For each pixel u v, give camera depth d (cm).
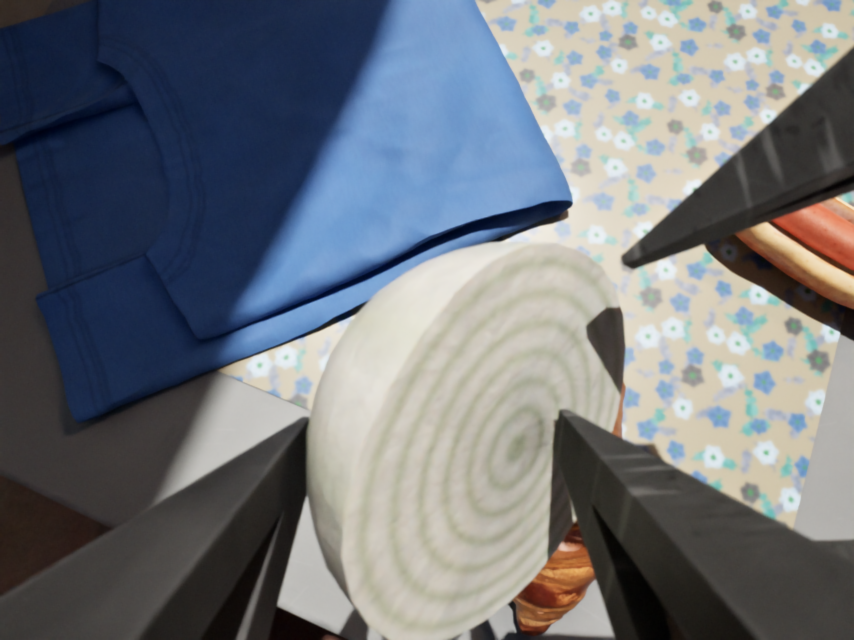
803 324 31.3
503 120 32.6
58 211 33.4
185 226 32.1
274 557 8.8
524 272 9.0
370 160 33.2
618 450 8.7
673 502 7.2
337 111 33.9
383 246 30.5
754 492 29.2
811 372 30.7
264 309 30.5
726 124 34.5
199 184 33.5
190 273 31.6
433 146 33.2
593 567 9.2
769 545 6.2
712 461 29.6
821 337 31.1
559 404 10.8
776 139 7.2
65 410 30.7
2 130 33.9
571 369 10.7
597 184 33.6
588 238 32.7
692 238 8.4
